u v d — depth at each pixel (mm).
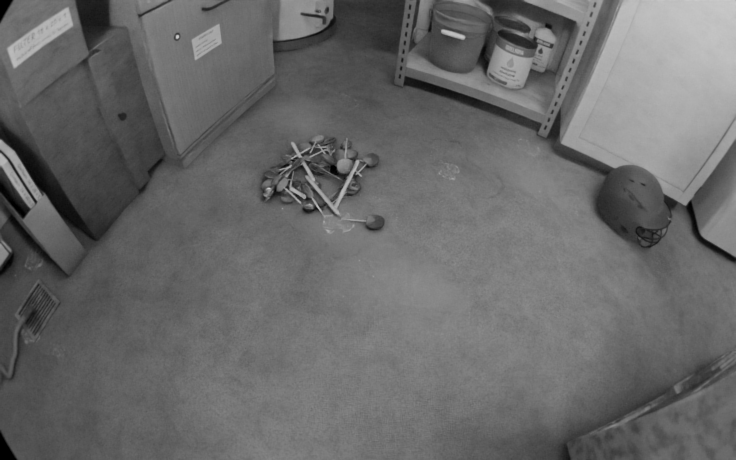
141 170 937
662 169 1094
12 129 630
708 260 1068
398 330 840
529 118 1326
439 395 752
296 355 779
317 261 931
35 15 410
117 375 673
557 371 798
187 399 678
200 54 931
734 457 243
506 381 779
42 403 568
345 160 1108
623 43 871
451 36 1236
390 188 1105
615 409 732
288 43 1568
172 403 665
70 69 594
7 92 470
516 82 1342
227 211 998
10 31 368
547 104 1339
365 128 1268
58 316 721
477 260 978
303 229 986
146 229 930
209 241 932
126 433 596
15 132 629
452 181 1149
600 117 1089
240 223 978
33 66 467
